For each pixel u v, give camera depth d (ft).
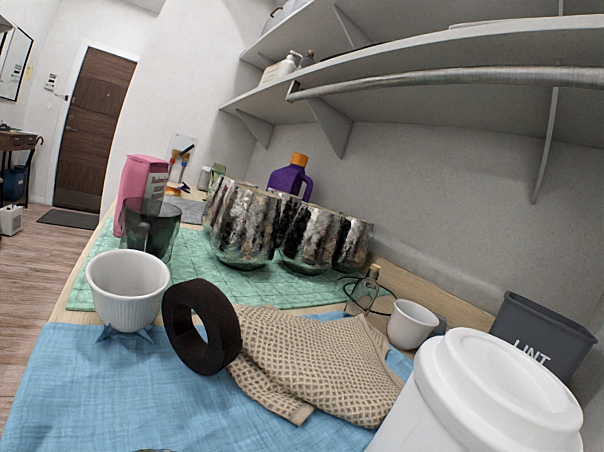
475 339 0.341
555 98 0.629
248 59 3.635
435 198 1.705
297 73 1.777
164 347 0.583
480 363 0.261
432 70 0.871
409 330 0.952
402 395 0.319
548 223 1.035
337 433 0.484
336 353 0.740
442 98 1.294
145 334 0.568
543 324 0.616
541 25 0.471
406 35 1.930
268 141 4.004
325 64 1.485
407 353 0.979
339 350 0.769
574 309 0.837
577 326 0.652
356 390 0.583
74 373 0.355
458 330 0.344
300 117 3.028
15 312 2.332
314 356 0.679
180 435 0.356
